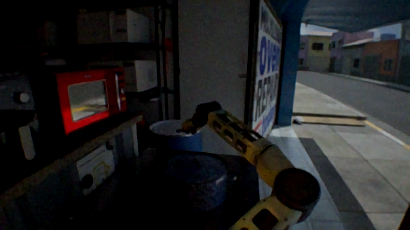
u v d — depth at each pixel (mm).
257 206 451
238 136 629
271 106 3546
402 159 2678
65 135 793
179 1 1982
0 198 434
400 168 2432
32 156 565
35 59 787
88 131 925
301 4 2657
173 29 2100
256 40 1898
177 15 2018
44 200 626
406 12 1813
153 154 1230
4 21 1997
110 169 1015
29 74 612
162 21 1917
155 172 1031
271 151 566
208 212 759
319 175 2369
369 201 1851
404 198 1827
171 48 2082
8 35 2048
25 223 571
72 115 820
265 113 2974
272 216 441
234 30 1977
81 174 810
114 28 1704
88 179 849
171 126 1770
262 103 2617
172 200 766
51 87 749
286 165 530
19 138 527
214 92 2169
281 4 2860
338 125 4312
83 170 822
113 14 1671
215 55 2068
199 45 2066
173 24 2077
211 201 746
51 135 806
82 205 763
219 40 2024
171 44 2144
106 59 1827
